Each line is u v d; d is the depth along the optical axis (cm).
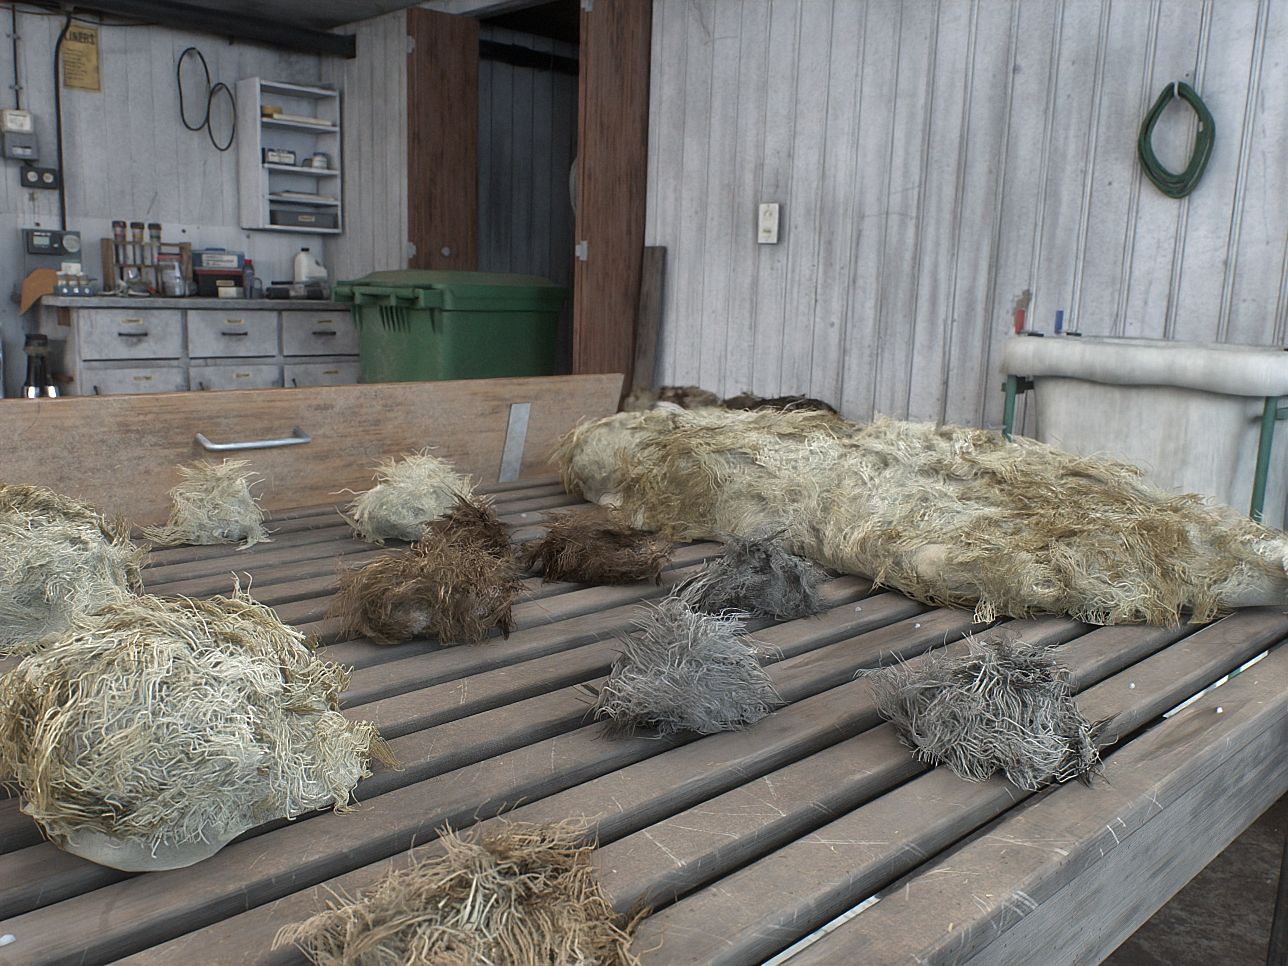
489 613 80.5
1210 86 254.1
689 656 65.5
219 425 147.7
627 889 48.3
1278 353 202.0
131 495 143.2
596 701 69.7
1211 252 257.5
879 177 320.2
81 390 434.6
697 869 51.1
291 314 488.5
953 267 305.4
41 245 453.3
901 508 101.4
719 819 54.8
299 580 97.2
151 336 448.2
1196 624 94.0
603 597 92.8
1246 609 95.8
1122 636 86.9
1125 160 269.5
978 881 49.8
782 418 133.1
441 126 453.1
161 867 48.6
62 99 467.8
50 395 434.2
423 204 453.5
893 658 82.1
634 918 41.5
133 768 46.8
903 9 309.1
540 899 38.5
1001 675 62.5
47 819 49.2
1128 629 88.8
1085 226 277.8
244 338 475.3
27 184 459.4
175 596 89.7
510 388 179.7
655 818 57.2
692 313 379.3
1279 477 225.4
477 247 472.9
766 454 114.2
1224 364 205.3
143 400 139.3
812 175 337.2
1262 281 250.4
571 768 60.5
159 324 449.6
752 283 358.1
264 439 153.0
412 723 66.4
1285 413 203.5
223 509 106.2
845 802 59.2
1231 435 211.3
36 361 470.8
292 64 534.6
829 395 341.0
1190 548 92.8
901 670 77.3
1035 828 54.9
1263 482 205.7
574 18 481.3
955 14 297.9
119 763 45.6
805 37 333.9
